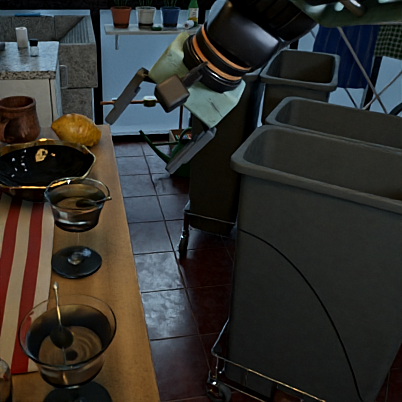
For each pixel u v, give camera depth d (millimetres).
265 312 1239
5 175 871
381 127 1397
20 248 722
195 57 439
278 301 1201
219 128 1858
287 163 1279
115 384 516
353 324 1114
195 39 444
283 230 1096
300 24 388
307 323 1185
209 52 428
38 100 1670
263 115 1782
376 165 1171
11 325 583
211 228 2102
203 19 2969
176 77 407
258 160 1261
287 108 1457
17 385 511
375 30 2696
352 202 983
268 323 1249
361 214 985
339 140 1195
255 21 407
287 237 1098
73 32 2643
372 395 1189
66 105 2244
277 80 1668
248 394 1390
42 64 1695
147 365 540
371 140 1426
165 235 2288
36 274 669
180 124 3218
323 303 1127
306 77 2103
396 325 1065
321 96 1663
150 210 2484
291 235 1090
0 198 850
